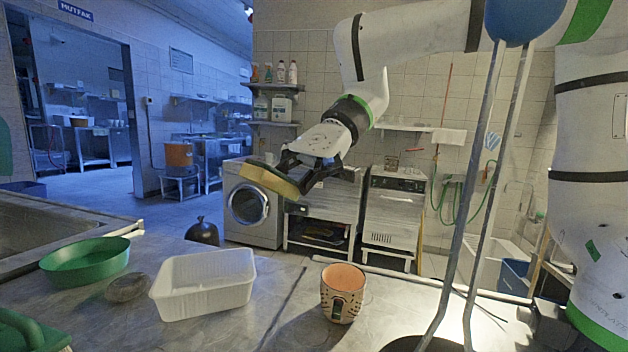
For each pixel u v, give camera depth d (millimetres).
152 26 3214
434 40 408
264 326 437
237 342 402
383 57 455
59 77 4509
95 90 5087
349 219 2003
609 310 341
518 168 2116
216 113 4632
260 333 422
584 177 456
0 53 1999
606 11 301
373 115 512
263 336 416
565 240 448
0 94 2025
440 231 2386
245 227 2299
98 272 512
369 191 1946
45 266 508
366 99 502
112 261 531
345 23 463
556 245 1677
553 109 1877
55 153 4150
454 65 2093
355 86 514
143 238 711
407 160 2340
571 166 475
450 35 394
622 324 329
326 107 2445
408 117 2265
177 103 3695
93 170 4738
